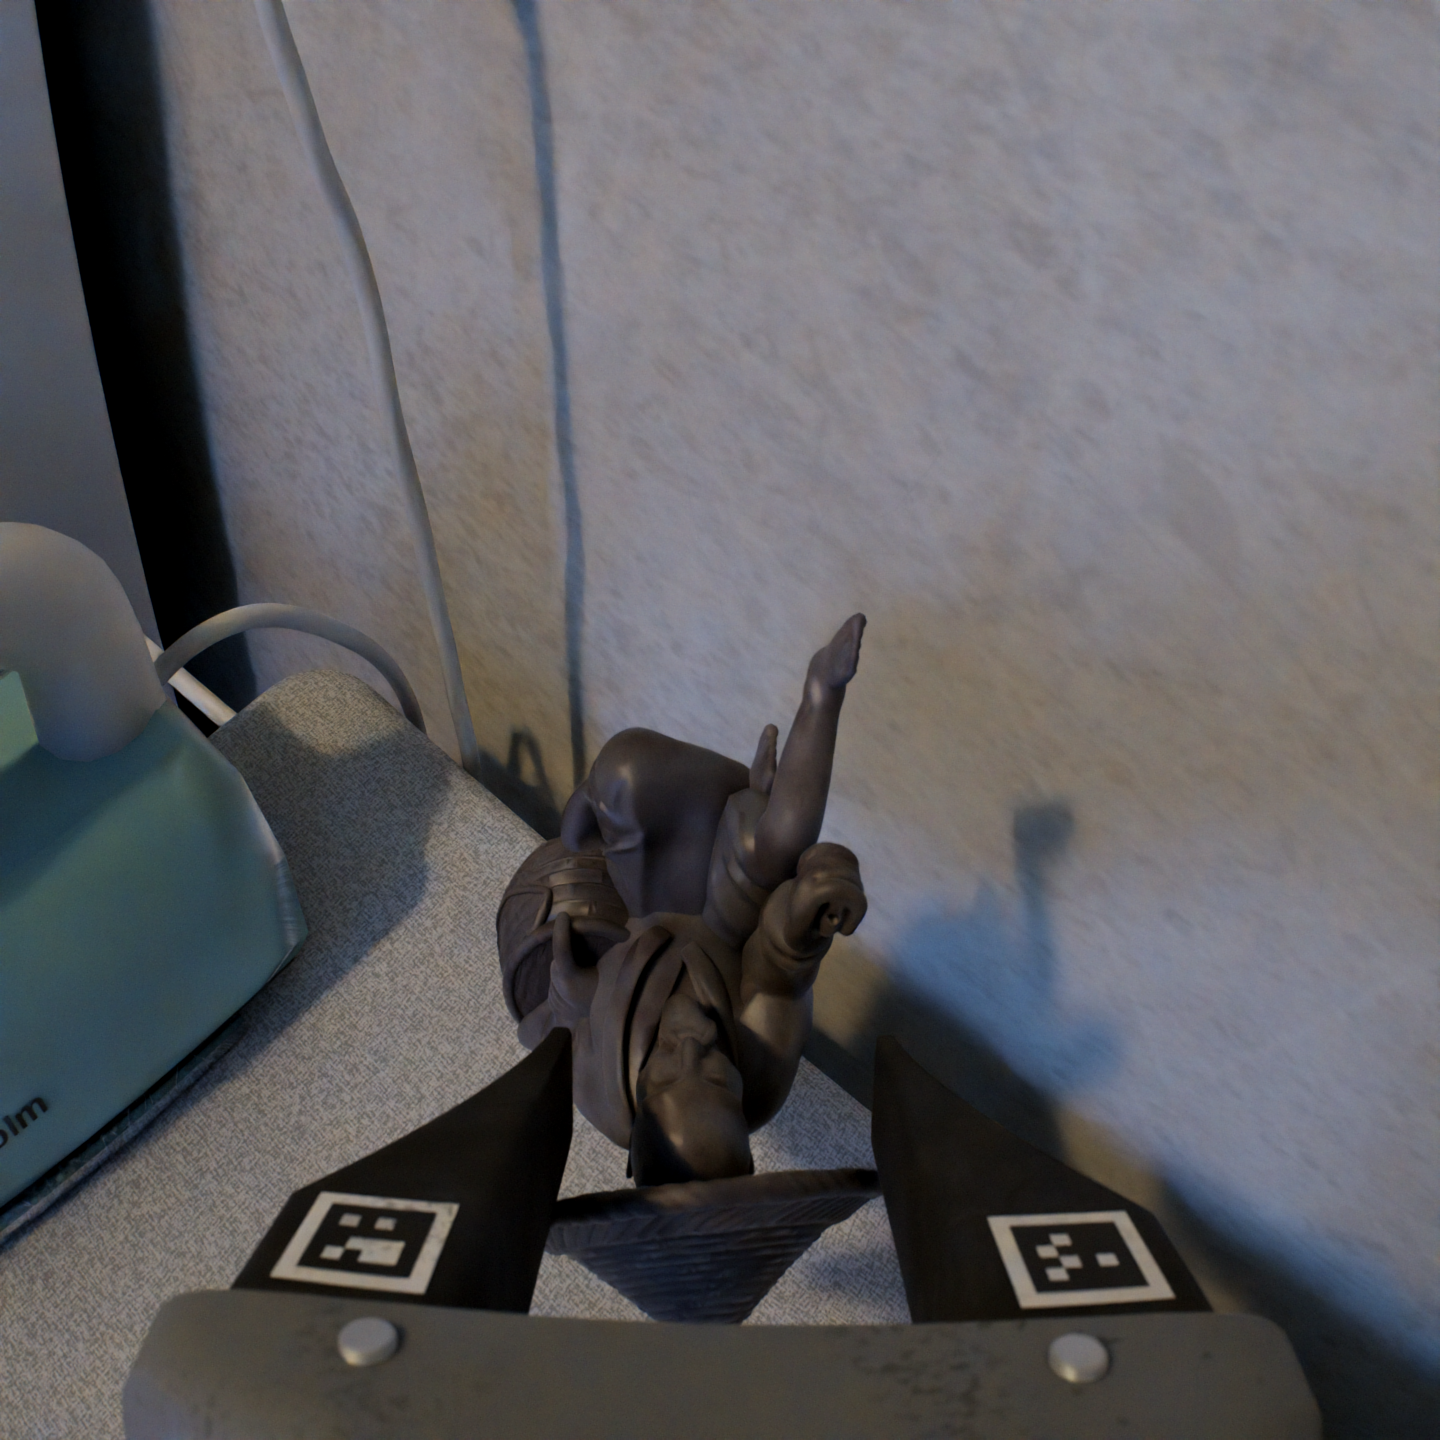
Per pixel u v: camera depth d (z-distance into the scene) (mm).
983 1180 142
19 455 435
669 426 332
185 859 283
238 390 487
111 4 413
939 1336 103
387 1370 95
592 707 425
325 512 486
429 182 346
